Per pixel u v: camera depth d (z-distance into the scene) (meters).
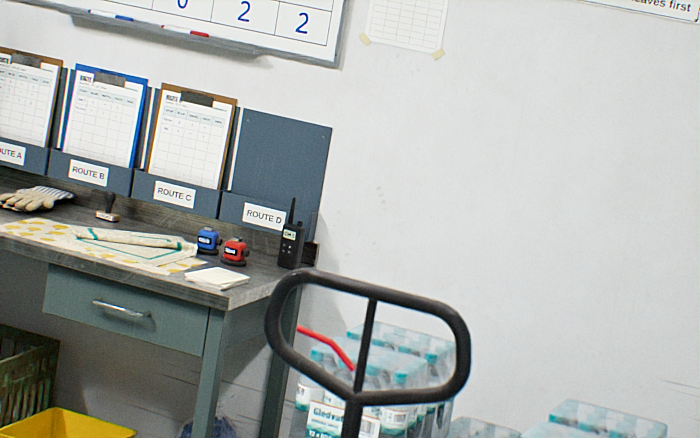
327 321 4.532
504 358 4.359
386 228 4.448
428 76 4.372
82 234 4.357
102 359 4.795
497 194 4.330
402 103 4.404
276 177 4.546
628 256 4.219
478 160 4.342
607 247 4.237
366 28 4.421
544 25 4.250
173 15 4.606
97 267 4.172
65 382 4.846
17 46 4.813
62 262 4.208
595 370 4.274
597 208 4.238
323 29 4.450
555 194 4.275
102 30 4.708
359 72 4.440
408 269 4.435
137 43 4.671
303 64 4.496
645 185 4.189
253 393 4.630
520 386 4.350
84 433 4.687
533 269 4.312
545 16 4.247
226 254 4.378
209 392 4.121
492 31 4.300
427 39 4.362
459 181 4.365
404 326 4.453
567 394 4.306
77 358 4.825
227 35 4.553
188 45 4.615
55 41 4.766
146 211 4.687
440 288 4.407
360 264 4.484
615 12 4.181
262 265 4.428
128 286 4.179
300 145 4.513
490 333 4.368
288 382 4.588
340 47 4.438
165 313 4.148
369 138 4.445
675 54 4.136
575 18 4.219
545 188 4.283
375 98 4.430
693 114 4.132
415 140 4.399
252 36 4.526
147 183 4.637
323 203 4.508
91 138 4.725
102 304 4.165
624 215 4.215
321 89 4.483
